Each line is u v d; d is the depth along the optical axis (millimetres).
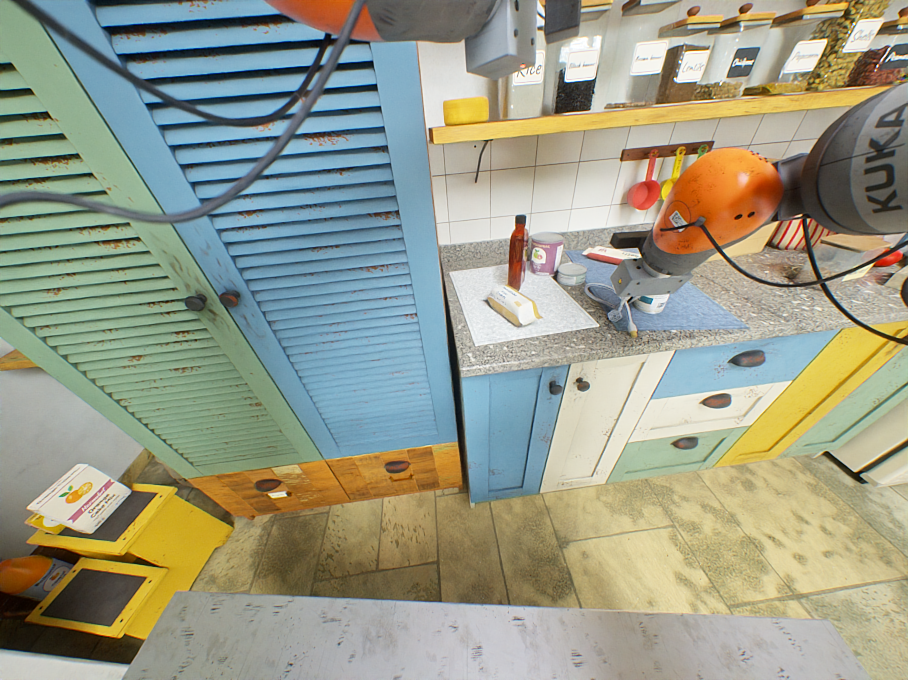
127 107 413
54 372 665
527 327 722
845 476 1210
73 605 884
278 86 419
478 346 682
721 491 1198
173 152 453
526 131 680
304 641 423
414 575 1049
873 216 270
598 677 377
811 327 665
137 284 572
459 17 239
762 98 692
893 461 1072
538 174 951
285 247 555
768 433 1069
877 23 681
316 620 440
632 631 408
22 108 404
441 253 1063
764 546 1043
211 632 438
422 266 605
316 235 557
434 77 785
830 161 278
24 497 1065
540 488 1125
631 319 675
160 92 149
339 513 1237
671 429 961
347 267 592
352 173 499
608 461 1050
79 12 357
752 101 692
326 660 406
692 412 927
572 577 1012
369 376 790
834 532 1061
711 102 742
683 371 783
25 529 1058
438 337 723
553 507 1196
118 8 365
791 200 408
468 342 697
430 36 247
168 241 524
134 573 941
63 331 610
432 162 899
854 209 276
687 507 1160
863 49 708
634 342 654
